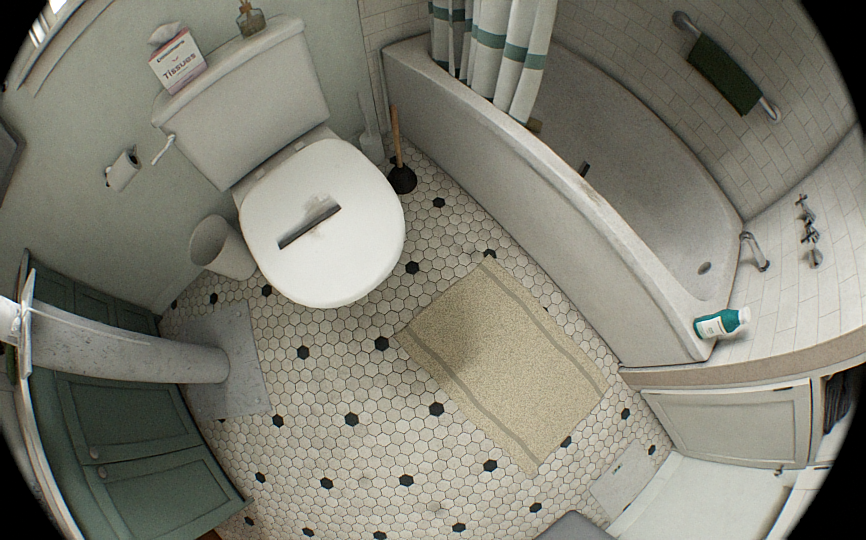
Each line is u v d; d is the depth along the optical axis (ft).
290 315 3.238
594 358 3.019
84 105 0.704
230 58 1.330
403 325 3.211
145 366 1.533
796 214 0.860
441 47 2.425
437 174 3.933
